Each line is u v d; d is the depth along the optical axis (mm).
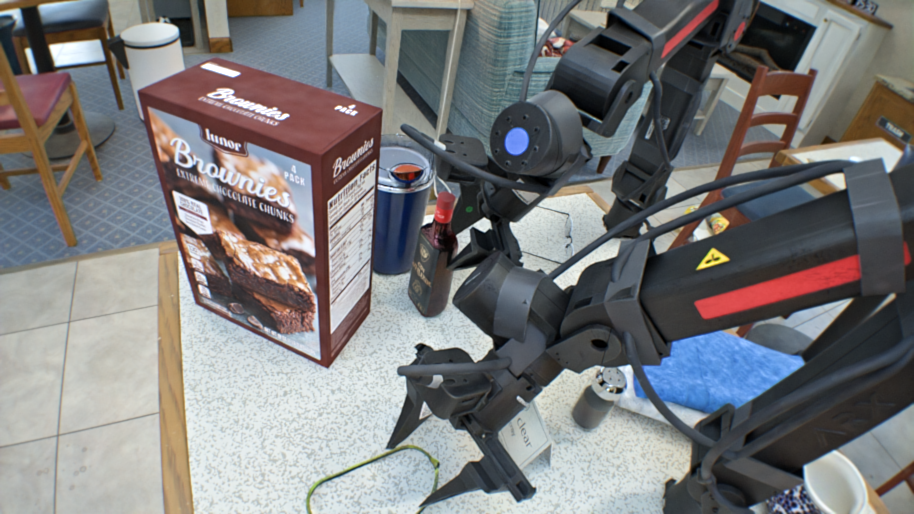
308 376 533
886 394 272
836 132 3267
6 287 1424
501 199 496
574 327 353
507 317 379
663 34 438
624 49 435
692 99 612
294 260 446
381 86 2475
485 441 413
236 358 536
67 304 1421
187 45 3020
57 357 1281
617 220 795
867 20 2590
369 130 415
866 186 242
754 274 272
